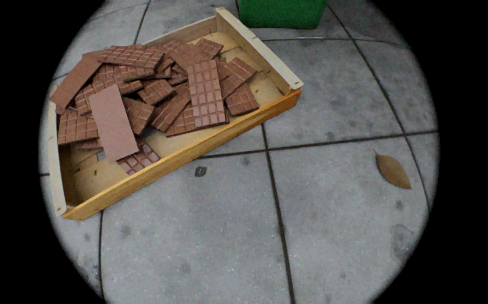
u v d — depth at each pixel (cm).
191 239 34.7
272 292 30.8
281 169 40.0
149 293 30.6
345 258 32.6
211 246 34.2
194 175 39.8
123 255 33.3
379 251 32.7
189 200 37.7
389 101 47.6
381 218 35.3
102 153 42.2
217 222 35.9
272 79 48.7
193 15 63.9
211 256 33.5
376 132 43.4
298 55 54.1
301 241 34.2
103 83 38.8
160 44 51.8
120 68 39.6
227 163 40.8
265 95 47.1
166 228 35.5
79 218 33.7
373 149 39.7
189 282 31.6
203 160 41.1
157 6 68.3
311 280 31.3
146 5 69.4
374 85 49.6
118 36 60.8
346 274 31.4
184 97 44.7
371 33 60.3
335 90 48.6
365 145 42.0
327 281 31.1
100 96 35.4
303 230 35.0
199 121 41.4
